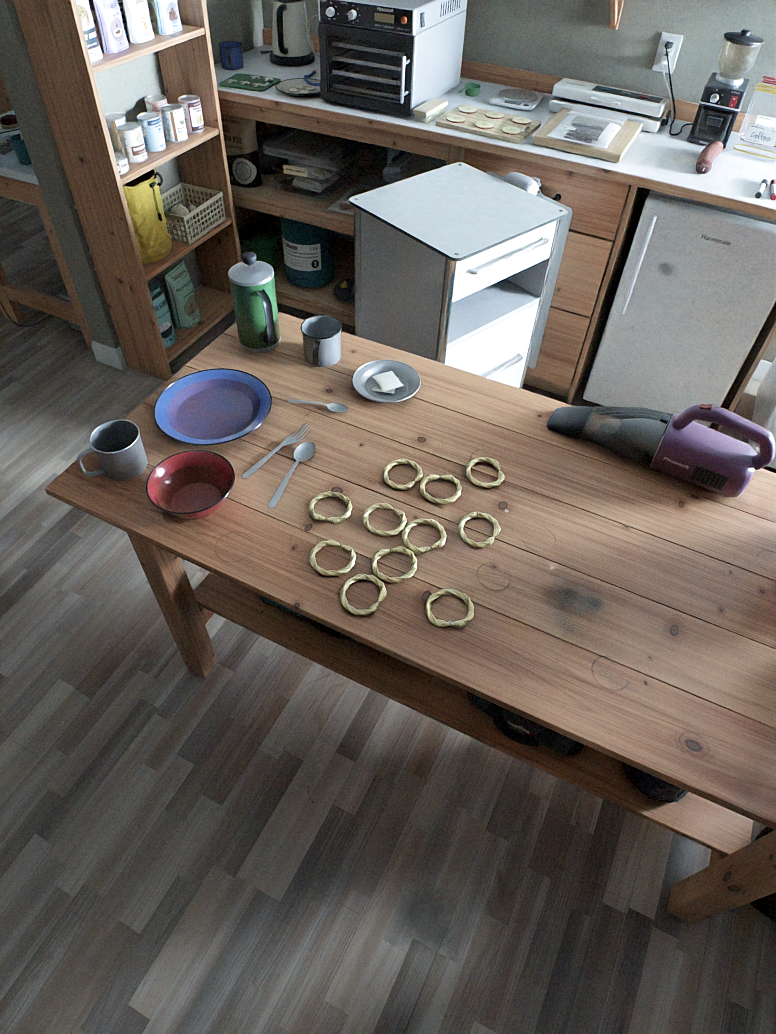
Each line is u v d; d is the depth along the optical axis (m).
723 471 1.181
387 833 1.539
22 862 1.468
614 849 1.524
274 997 1.318
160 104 2.221
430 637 1.027
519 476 1.261
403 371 1.450
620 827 1.557
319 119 2.227
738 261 1.938
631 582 1.105
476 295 1.973
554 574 1.112
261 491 1.219
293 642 1.583
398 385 1.411
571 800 1.597
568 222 1.880
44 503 2.183
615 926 1.417
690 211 1.907
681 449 1.202
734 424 1.146
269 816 1.557
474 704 1.462
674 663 1.006
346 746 1.674
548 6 2.166
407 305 1.833
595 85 2.169
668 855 1.516
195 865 1.480
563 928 1.414
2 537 2.085
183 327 2.685
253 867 1.482
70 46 1.729
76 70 1.775
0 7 1.720
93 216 2.154
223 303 2.821
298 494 1.216
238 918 1.412
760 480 1.272
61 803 1.558
